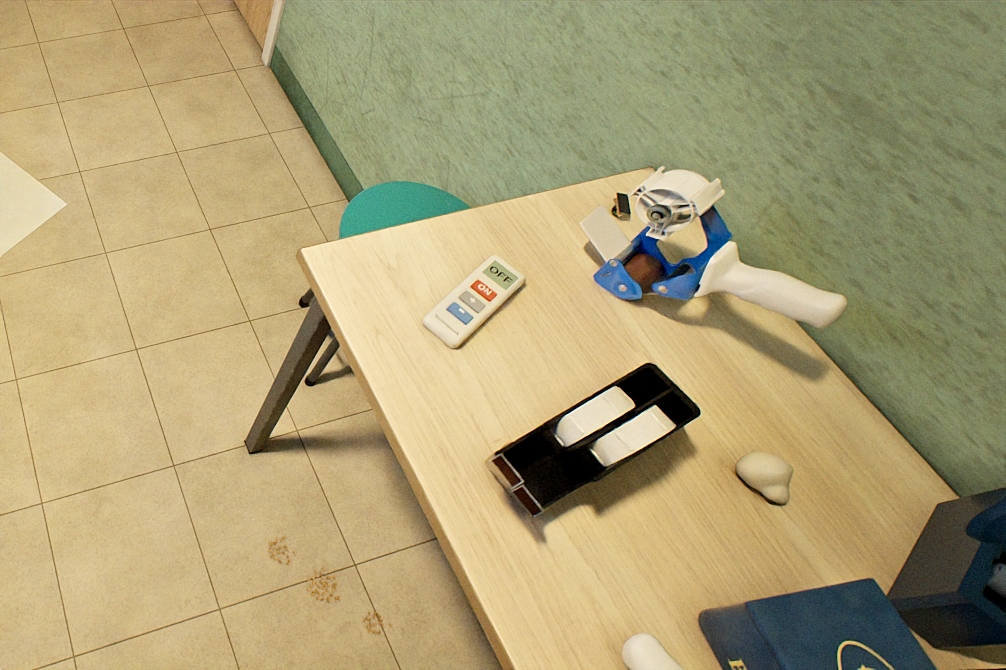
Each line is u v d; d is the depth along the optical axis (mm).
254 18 2239
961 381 717
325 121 1924
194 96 2117
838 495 734
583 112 1091
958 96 670
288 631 1307
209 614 1320
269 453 1498
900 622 595
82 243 1798
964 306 701
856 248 779
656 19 943
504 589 674
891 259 750
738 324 848
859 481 743
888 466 753
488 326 838
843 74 754
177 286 1731
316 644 1296
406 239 909
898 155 724
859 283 784
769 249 869
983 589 612
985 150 660
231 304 1706
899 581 680
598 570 686
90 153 1976
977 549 638
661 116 967
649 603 670
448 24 1348
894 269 750
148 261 1772
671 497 728
